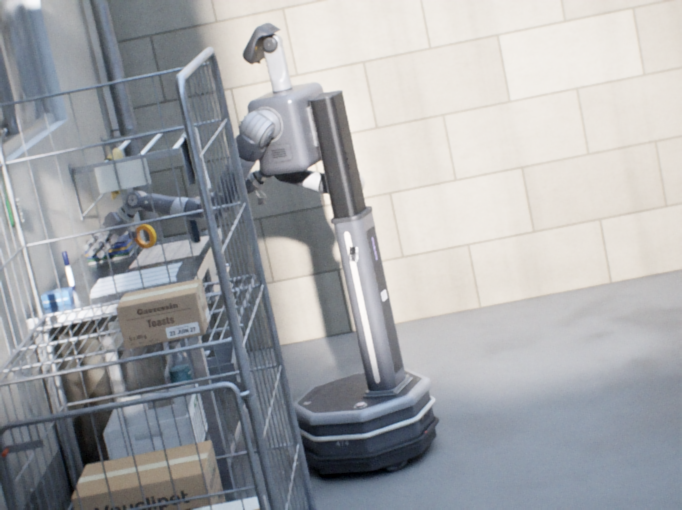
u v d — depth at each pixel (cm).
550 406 638.9
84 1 763.7
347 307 801.4
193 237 632.1
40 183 619.4
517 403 650.3
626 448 579.3
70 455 575.0
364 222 595.1
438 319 794.7
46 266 605.0
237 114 782.9
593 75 774.1
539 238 791.4
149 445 578.7
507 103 778.1
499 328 758.2
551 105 777.7
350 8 770.8
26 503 524.6
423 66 775.6
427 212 790.3
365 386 621.5
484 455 601.3
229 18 773.4
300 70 777.6
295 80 778.7
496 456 597.8
